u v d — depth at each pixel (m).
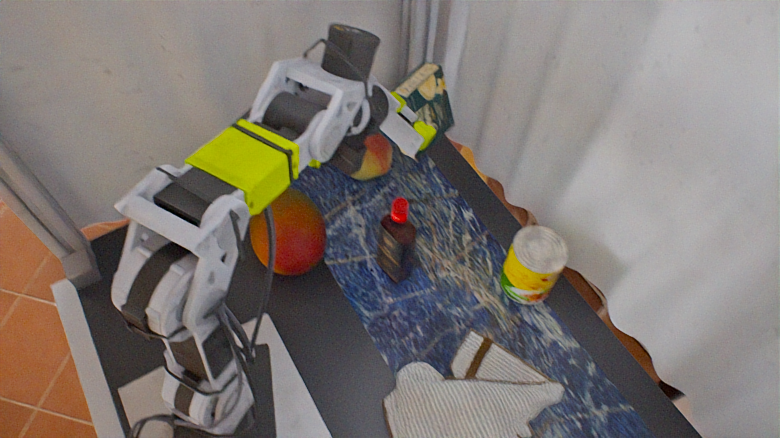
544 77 0.747
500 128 0.889
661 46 0.563
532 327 0.839
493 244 0.915
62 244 0.844
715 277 0.654
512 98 0.831
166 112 0.833
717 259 0.636
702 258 0.647
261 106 0.563
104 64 0.719
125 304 0.464
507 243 0.917
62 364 1.729
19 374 1.710
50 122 0.731
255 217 0.841
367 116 0.658
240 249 0.491
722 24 0.507
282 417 0.755
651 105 0.607
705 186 0.610
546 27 0.711
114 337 0.822
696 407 0.768
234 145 0.514
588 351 0.822
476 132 0.977
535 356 0.816
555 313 0.852
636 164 0.673
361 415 0.769
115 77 0.739
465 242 0.916
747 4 0.484
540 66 0.753
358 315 0.845
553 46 0.709
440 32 0.952
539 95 0.770
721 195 0.586
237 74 0.851
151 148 0.860
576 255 0.863
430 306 0.855
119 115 0.793
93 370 0.799
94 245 0.903
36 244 1.949
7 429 1.626
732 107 0.545
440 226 0.932
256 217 0.839
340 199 0.957
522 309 0.855
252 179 0.485
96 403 0.775
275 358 0.797
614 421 0.769
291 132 0.549
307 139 0.545
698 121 0.583
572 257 0.871
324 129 0.546
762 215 0.562
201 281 0.459
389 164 0.948
